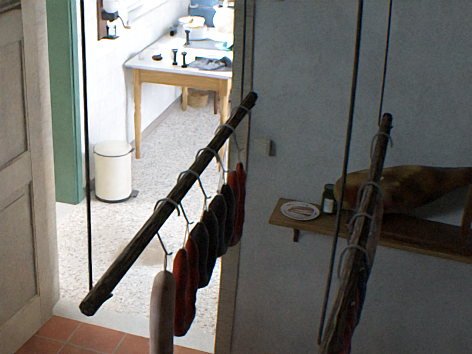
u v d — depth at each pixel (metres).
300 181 3.116
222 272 3.487
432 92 2.677
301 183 3.118
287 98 2.973
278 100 2.995
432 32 2.569
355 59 0.809
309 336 3.445
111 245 4.704
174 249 4.629
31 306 3.851
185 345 3.811
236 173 1.810
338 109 2.894
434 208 2.886
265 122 3.066
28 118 3.426
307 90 2.918
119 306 4.136
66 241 4.772
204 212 1.641
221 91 5.236
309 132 2.997
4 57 3.166
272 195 3.206
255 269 3.414
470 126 2.662
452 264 2.954
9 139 3.346
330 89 2.871
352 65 2.783
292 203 3.104
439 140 2.750
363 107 2.841
